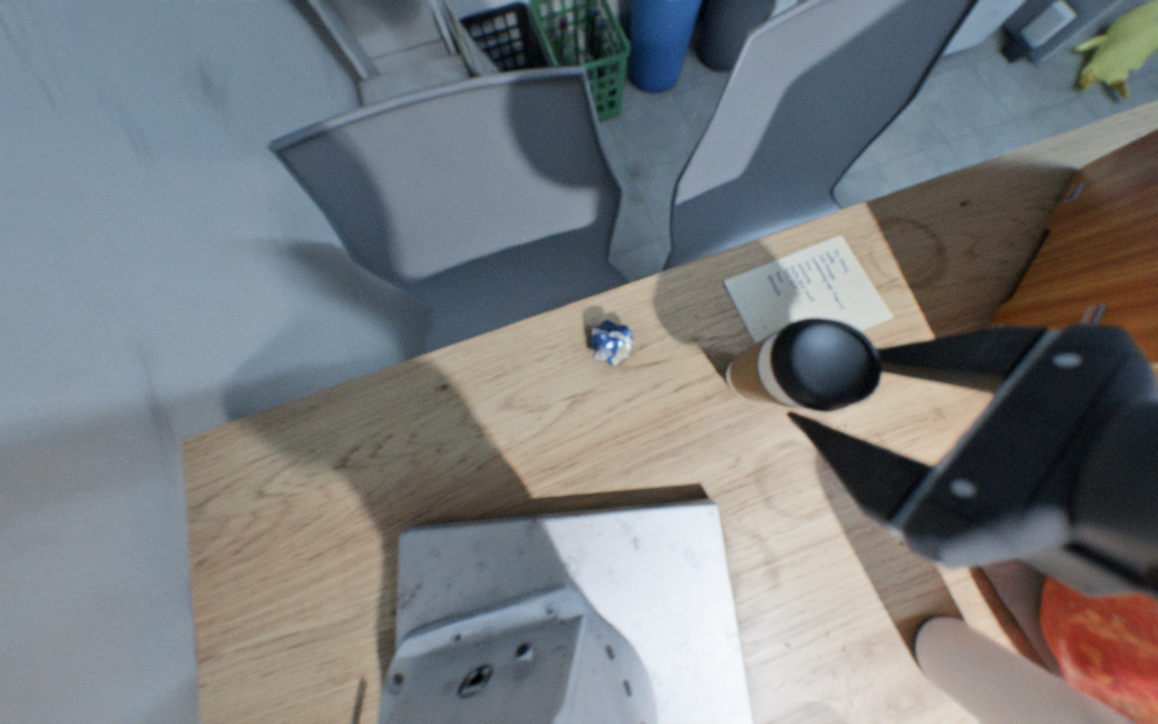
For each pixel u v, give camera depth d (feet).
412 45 3.582
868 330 0.941
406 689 0.663
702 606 0.760
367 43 3.435
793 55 1.098
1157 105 1.075
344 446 0.910
